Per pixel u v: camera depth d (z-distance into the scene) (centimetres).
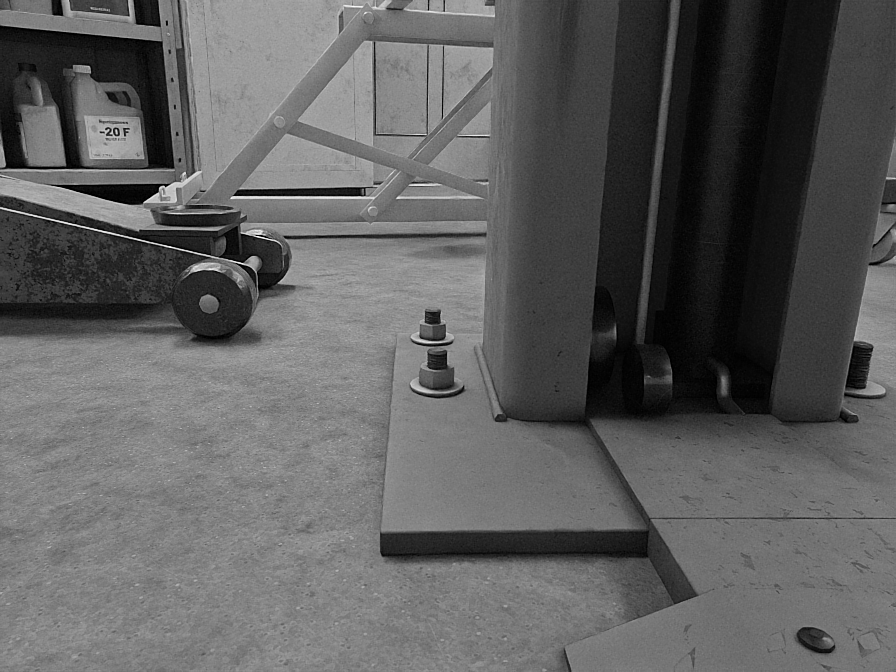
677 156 67.9
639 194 68.7
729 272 59.0
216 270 76.6
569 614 35.4
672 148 67.7
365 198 155.8
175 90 206.7
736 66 54.5
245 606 35.5
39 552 39.8
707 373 61.4
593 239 51.1
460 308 96.2
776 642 28.8
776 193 66.6
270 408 60.4
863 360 62.2
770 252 67.5
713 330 60.3
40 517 43.2
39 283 81.4
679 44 65.1
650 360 53.2
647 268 55.2
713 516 40.4
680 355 61.8
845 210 51.5
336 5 222.4
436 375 59.7
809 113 61.3
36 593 36.3
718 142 56.3
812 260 52.4
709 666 28.7
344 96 231.0
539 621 34.9
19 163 224.5
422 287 108.7
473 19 148.1
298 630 33.9
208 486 47.2
